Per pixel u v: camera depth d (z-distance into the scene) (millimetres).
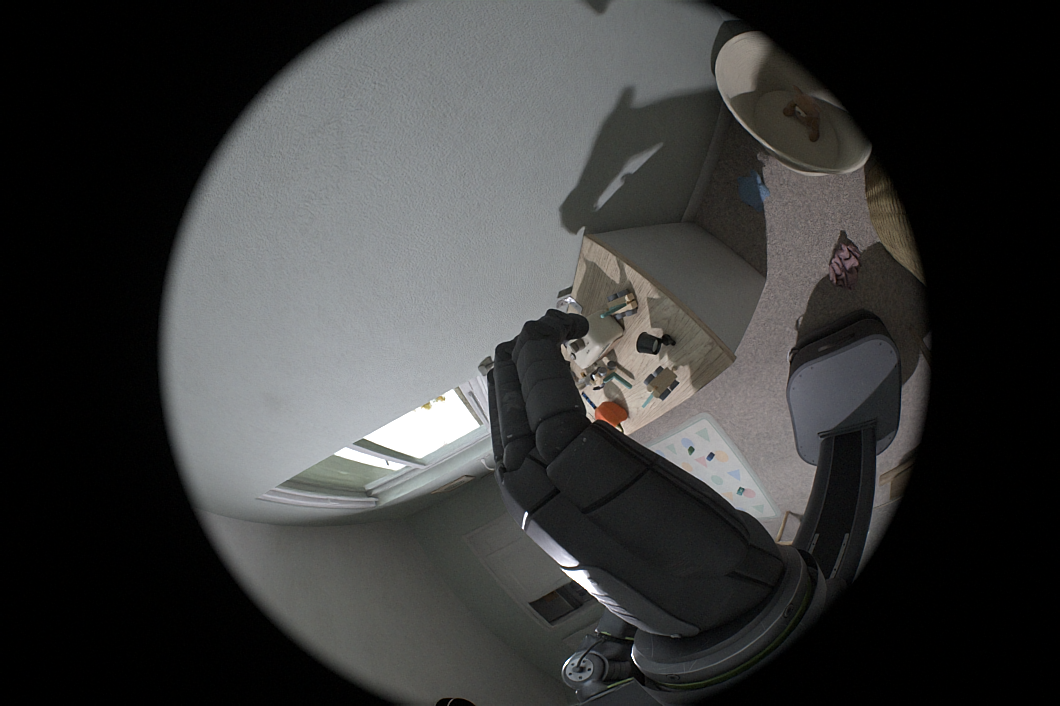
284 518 351
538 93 155
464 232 287
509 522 2227
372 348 321
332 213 141
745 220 463
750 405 722
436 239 268
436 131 148
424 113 120
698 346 309
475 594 1511
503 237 336
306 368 234
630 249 408
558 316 76
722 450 933
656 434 1459
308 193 100
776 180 276
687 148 343
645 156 326
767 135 189
